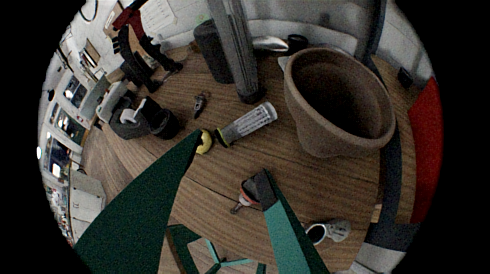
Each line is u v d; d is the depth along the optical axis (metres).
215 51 0.173
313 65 0.114
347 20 0.151
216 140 0.192
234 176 0.164
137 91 0.356
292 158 0.158
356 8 0.101
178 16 0.307
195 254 0.781
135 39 0.414
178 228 0.181
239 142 0.183
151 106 0.200
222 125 0.201
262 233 0.124
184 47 0.414
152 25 0.345
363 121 0.098
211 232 0.135
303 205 0.129
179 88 0.276
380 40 0.122
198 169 0.178
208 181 0.167
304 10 0.196
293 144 0.165
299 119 0.086
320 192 0.130
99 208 1.007
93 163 1.776
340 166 0.136
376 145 0.050
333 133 0.063
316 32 0.226
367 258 0.230
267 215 0.068
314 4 0.165
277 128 0.180
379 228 0.065
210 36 0.149
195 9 0.276
